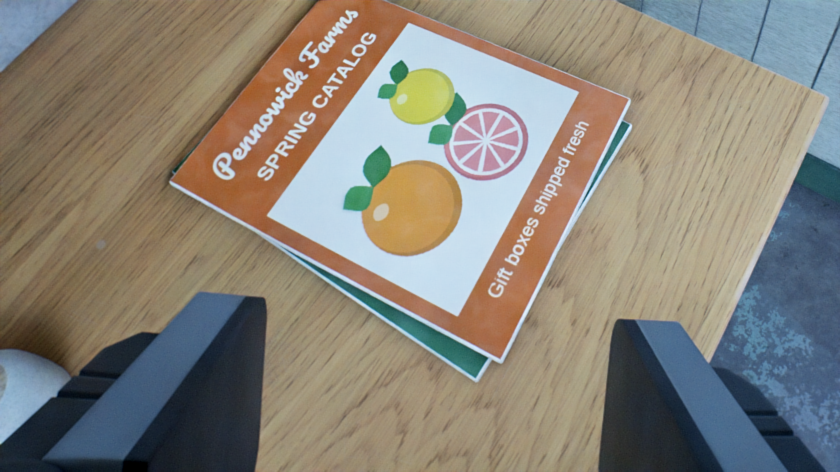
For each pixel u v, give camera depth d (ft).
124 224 1.902
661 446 0.225
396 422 1.623
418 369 1.687
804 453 0.226
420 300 1.731
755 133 2.000
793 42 3.749
